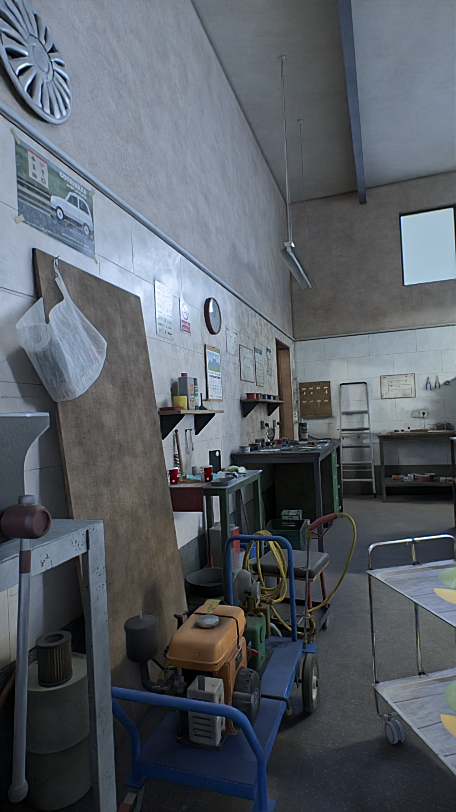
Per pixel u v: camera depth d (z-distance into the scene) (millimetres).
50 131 1793
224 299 3701
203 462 3099
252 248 4684
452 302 5969
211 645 1259
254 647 1705
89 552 664
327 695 1866
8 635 1460
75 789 1397
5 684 1429
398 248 6174
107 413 1898
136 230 2382
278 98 4425
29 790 1386
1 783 1396
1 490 508
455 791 1369
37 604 1586
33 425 559
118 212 2221
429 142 5282
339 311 6427
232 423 3738
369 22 3611
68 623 1733
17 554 535
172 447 2658
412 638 2295
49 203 1743
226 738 1372
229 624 1377
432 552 3646
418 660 1636
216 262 3596
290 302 6591
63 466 1609
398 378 6170
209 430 3236
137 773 1301
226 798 1385
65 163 1844
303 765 1500
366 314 6312
